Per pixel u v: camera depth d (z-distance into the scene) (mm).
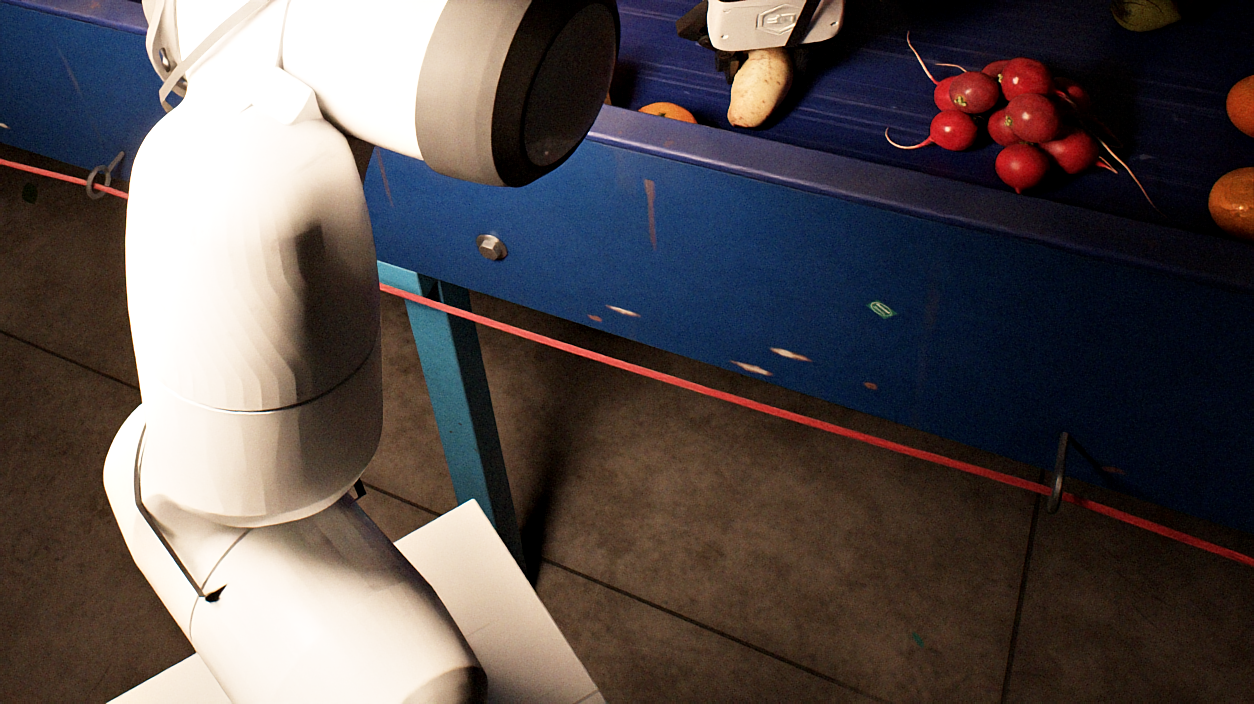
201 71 542
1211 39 1038
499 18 466
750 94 1052
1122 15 1047
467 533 1011
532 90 469
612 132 955
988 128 996
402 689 567
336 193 500
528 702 905
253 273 489
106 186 1336
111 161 1390
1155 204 931
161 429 557
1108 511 871
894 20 1132
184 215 489
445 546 1007
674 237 992
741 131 1072
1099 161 952
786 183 888
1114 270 798
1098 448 904
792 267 946
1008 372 901
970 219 828
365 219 525
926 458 932
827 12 990
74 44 1271
